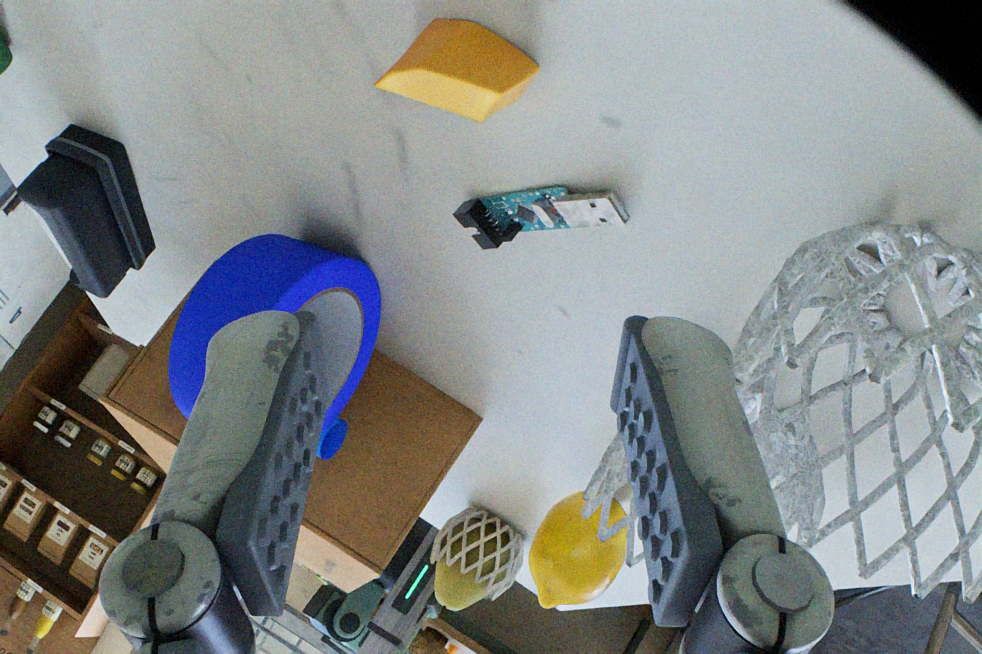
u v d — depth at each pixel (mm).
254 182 298
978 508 197
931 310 101
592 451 396
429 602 1609
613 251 220
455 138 203
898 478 177
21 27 202
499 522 633
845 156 116
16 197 1510
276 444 71
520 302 292
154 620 61
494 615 2976
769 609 57
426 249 290
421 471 444
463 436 446
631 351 77
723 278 197
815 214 143
